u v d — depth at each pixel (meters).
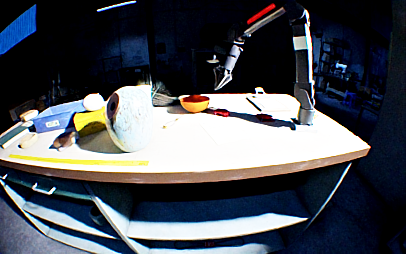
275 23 4.191
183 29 4.277
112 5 3.003
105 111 0.340
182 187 0.825
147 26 4.035
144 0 3.742
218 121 0.538
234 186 0.818
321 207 0.522
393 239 0.363
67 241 0.717
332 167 0.486
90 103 0.455
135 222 0.619
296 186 0.736
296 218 0.590
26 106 3.576
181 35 4.363
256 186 0.805
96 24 3.911
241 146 0.399
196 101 0.668
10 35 3.097
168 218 0.649
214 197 0.758
